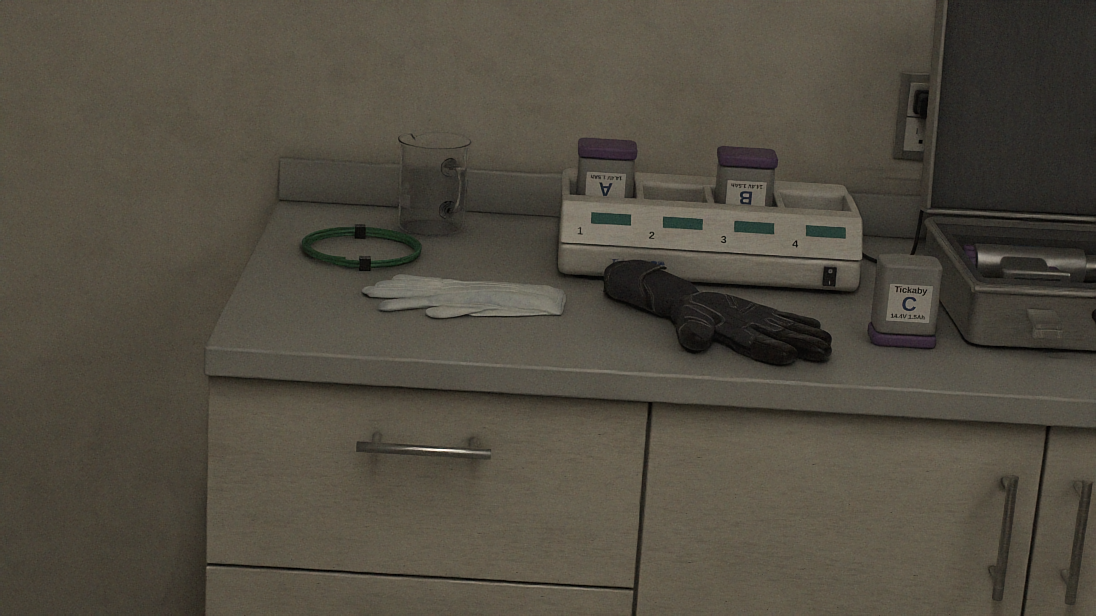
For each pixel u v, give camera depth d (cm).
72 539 314.6
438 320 250.9
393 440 242.5
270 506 245.0
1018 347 254.4
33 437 309.8
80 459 310.8
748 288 270.6
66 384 307.3
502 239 285.1
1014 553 246.0
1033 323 247.3
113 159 297.2
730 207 271.0
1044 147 279.5
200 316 304.0
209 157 297.0
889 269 248.8
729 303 253.5
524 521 245.3
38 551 315.3
